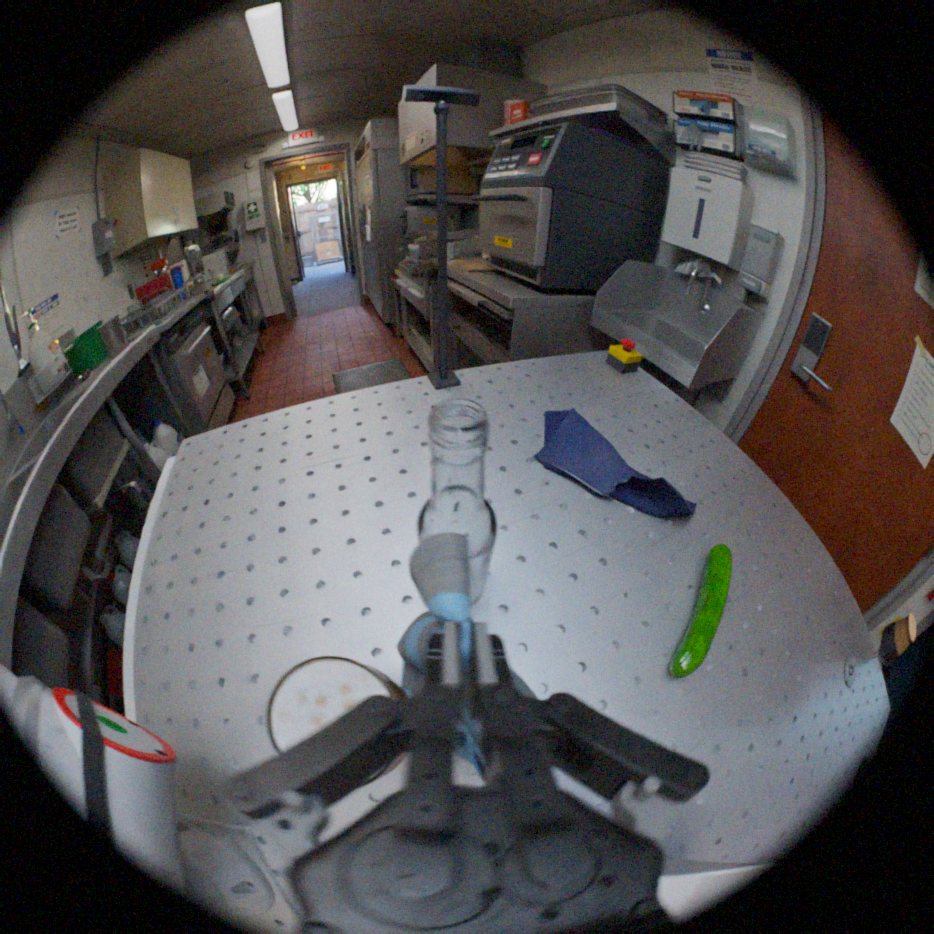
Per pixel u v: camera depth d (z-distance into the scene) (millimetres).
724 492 450
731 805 96
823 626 223
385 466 496
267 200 2312
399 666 285
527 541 398
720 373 705
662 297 946
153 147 744
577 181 630
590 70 541
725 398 839
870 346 260
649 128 495
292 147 1972
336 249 7184
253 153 1815
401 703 80
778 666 216
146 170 663
